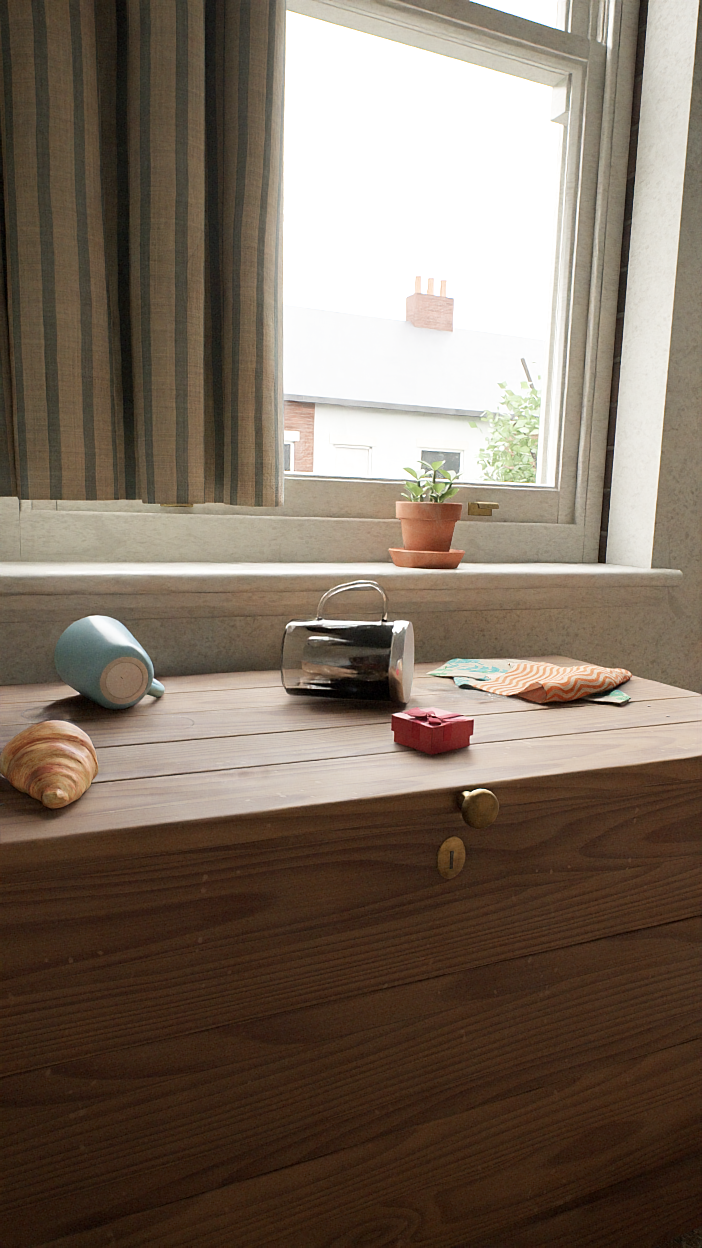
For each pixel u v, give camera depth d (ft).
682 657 4.712
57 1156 1.816
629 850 2.382
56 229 2.544
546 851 2.256
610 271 4.631
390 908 2.076
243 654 3.639
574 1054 2.415
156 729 2.469
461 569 3.975
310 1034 2.035
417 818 2.068
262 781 2.034
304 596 3.651
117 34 2.903
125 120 2.935
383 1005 2.111
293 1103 2.045
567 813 2.266
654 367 4.443
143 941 1.823
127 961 1.814
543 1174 2.436
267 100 2.833
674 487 4.500
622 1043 2.490
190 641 3.533
